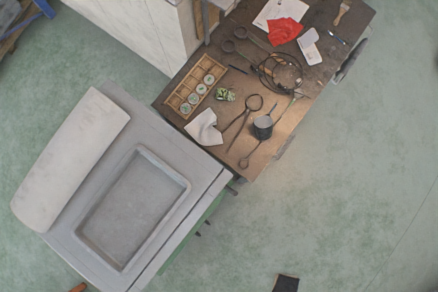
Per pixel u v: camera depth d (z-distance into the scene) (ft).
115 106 3.639
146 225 4.011
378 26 9.344
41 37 9.323
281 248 8.744
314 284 8.646
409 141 9.008
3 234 8.753
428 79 9.193
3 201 8.849
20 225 8.786
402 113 9.085
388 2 9.439
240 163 6.257
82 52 9.258
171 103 6.343
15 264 8.670
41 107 9.109
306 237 8.769
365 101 9.114
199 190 4.057
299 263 8.704
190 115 6.341
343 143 9.002
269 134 6.074
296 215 8.825
